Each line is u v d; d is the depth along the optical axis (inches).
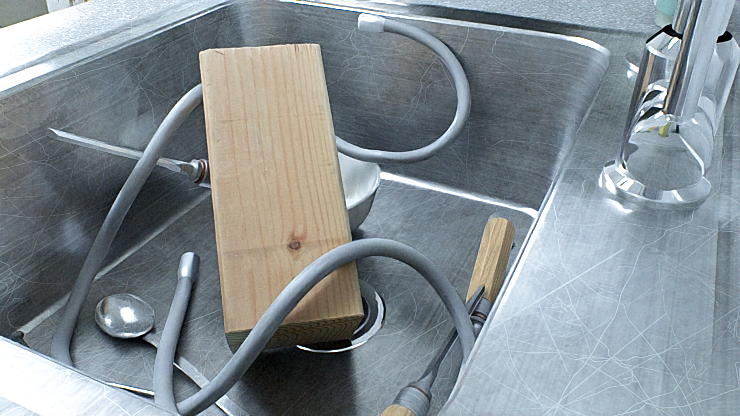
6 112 17.86
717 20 9.33
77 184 20.42
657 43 11.89
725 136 15.48
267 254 16.26
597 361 9.40
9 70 18.85
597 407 8.70
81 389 8.95
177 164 20.13
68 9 24.57
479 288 19.56
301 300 15.96
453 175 26.08
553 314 10.24
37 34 22.07
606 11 24.57
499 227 22.20
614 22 23.41
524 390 8.94
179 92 23.80
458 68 23.33
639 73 12.43
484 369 9.26
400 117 25.98
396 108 25.88
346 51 25.75
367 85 26.01
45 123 19.00
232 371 15.26
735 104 16.93
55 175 19.63
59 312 20.21
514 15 23.62
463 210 25.14
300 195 16.95
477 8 24.93
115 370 18.19
